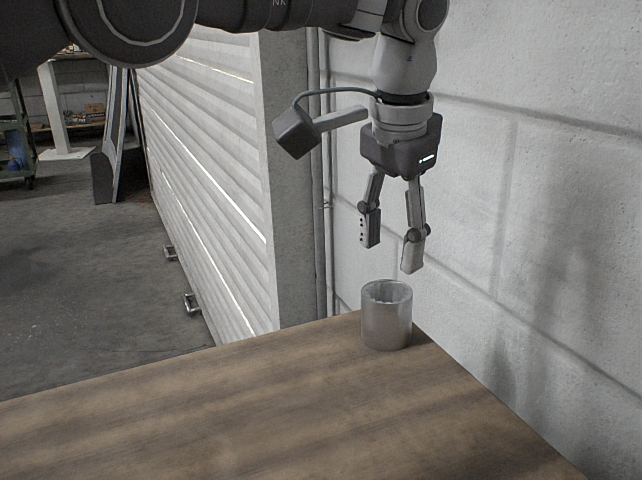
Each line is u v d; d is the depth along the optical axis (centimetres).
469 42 53.0
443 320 67.0
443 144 60.2
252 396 43.5
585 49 41.0
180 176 228.8
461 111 56.2
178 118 208.6
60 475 36.6
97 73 561.7
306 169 99.7
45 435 40.2
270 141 94.9
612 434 45.5
